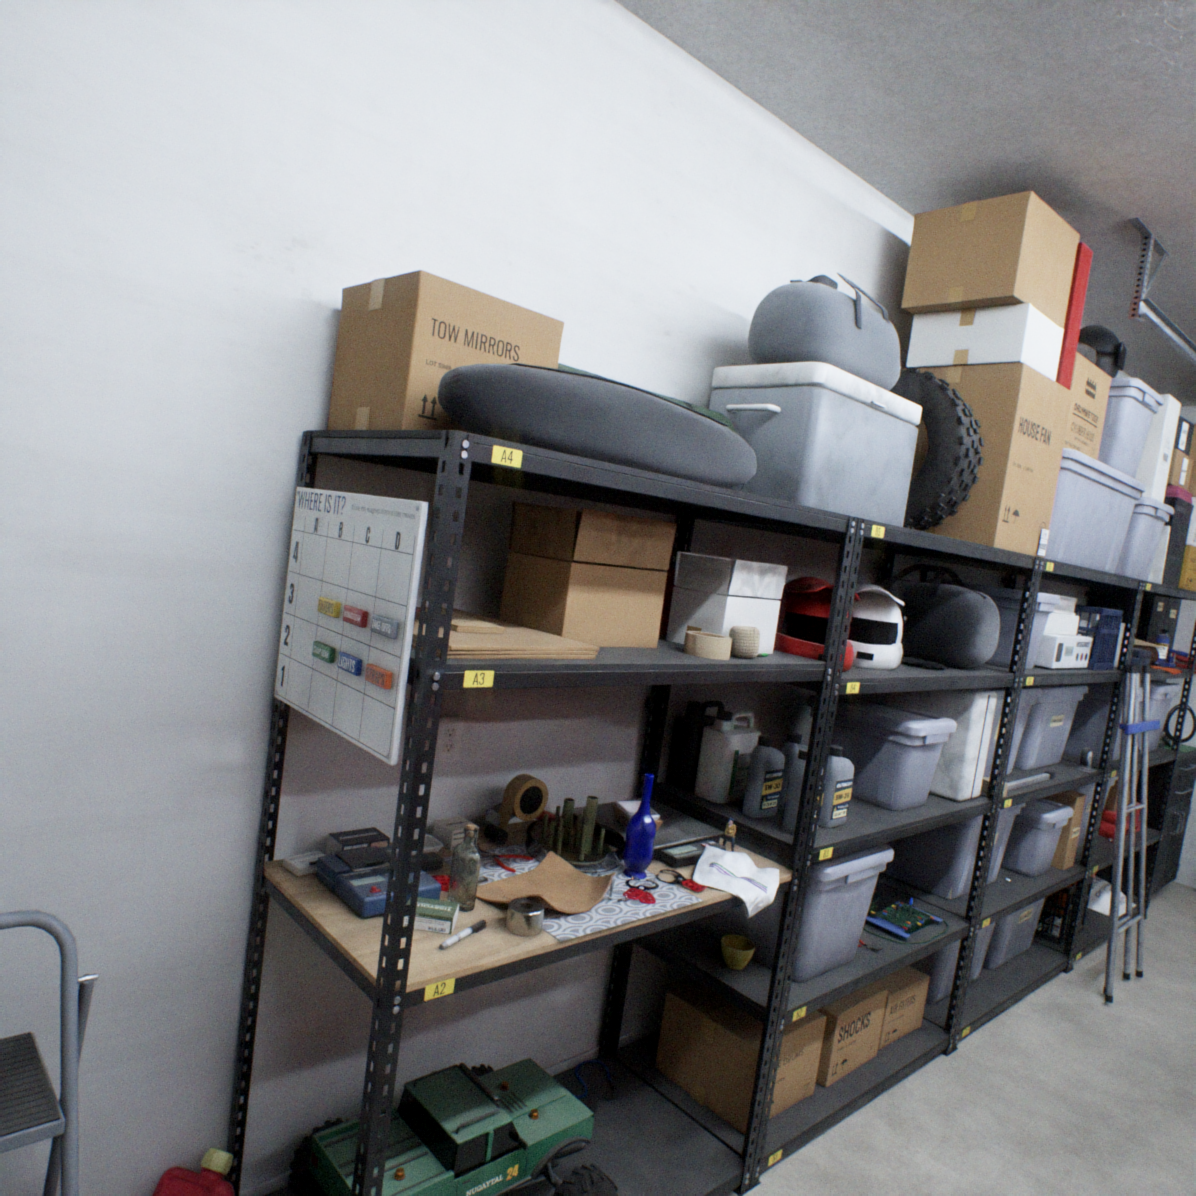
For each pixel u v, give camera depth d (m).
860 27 2.152
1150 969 4.081
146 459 1.622
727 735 2.544
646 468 1.765
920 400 2.660
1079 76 2.222
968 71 2.273
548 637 1.756
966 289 2.830
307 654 1.679
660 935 2.663
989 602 2.900
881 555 3.405
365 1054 2.152
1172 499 4.124
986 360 2.850
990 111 2.450
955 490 2.624
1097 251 3.322
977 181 2.889
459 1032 2.347
